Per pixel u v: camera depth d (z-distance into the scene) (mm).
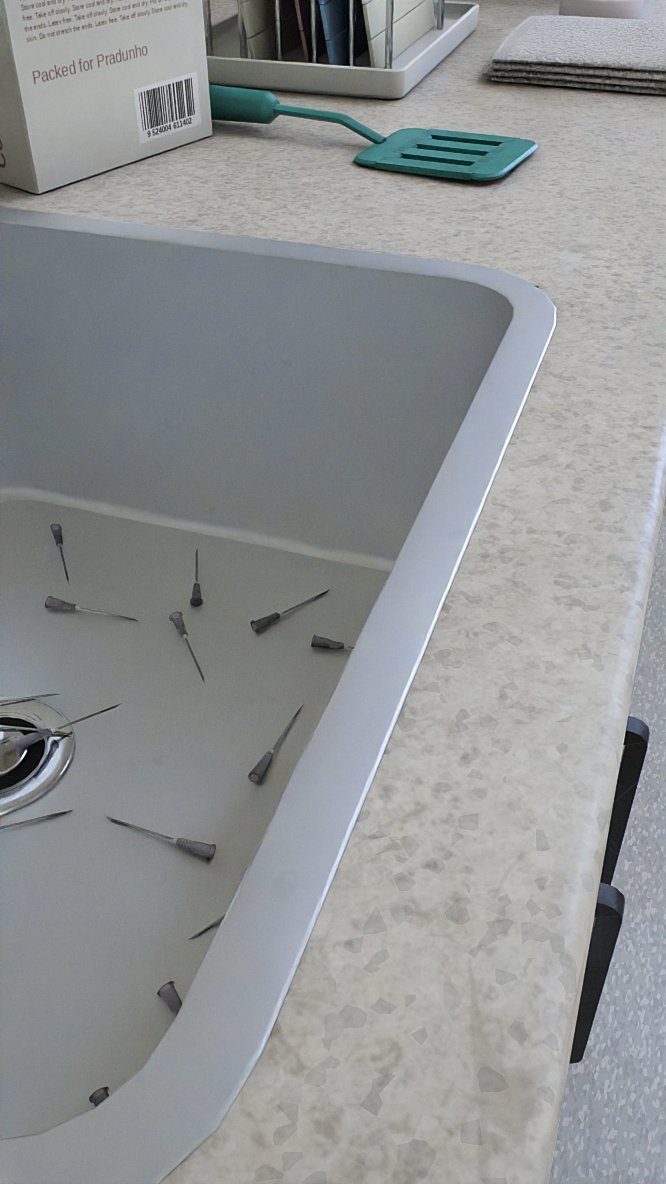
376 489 603
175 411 619
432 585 329
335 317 550
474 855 251
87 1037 404
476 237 560
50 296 601
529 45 810
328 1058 213
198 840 475
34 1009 413
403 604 322
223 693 548
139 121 654
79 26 595
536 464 385
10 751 514
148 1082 208
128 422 635
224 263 553
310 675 558
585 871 248
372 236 563
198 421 617
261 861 249
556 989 224
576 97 774
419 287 525
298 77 781
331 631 585
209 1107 204
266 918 237
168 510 665
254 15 799
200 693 548
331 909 240
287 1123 203
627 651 307
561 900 241
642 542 348
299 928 235
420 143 674
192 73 672
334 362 565
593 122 724
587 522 357
